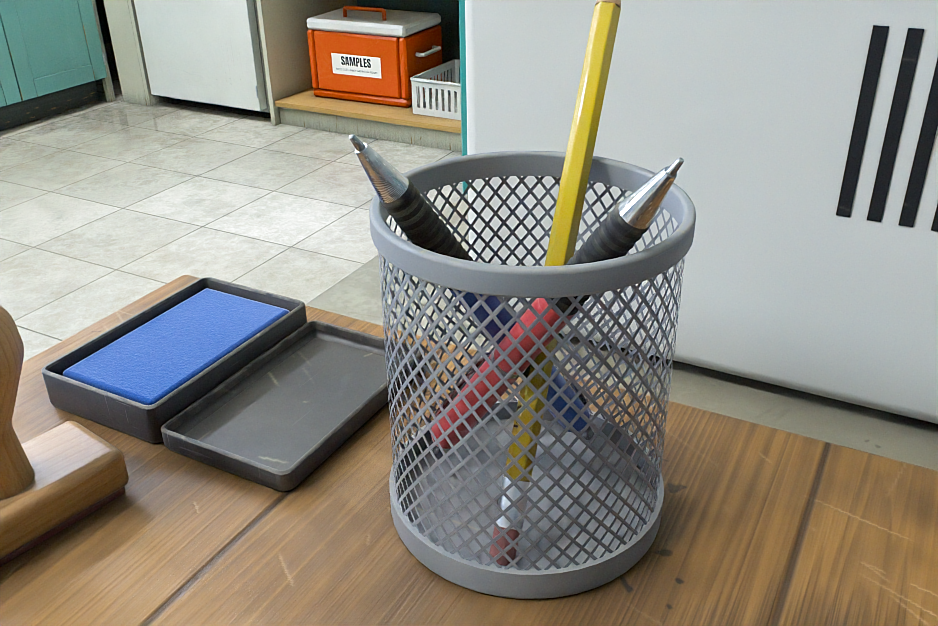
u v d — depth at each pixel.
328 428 0.301
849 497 0.271
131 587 0.243
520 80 0.377
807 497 0.272
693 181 0.360
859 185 0.330
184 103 3.502
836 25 0.310
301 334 0.351
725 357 0.388
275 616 0.233
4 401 0.238
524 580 0.233
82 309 1.989
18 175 2.783
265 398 0.318
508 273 0.190
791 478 0.280
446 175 0.254
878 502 0.269
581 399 0.284
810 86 0.323
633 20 0.343
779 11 0.317
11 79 3.113
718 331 0.384
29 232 2.381
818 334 0.363
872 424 0.372
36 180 2.740
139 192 2.636
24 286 2.095
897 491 0.274
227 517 0.267
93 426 0.309
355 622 0.231
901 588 0.239
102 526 0.265
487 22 0.372
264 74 3.192
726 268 0.369
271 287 2.073
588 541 0.232
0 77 3.076
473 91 0.390
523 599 0.237
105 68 3.449
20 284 2.105
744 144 0.344
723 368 0.391
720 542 0.255
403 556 0.252
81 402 0.308
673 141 0.356
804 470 0.283
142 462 0.291
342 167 2.809
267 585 0.243
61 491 0.256
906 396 0.357
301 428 0.302
